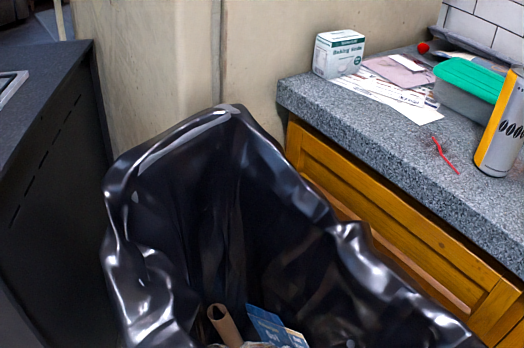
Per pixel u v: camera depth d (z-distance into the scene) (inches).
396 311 21.17
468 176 20.36
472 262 19.95
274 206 25.24
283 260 26.95
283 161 23.66
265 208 25.88
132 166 21.29
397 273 21.35
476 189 19.54
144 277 21.26
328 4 26.99
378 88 27.26
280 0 24.27
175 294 20.11
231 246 30.16
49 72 29.18
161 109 27.14
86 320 34.72
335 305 25.86
